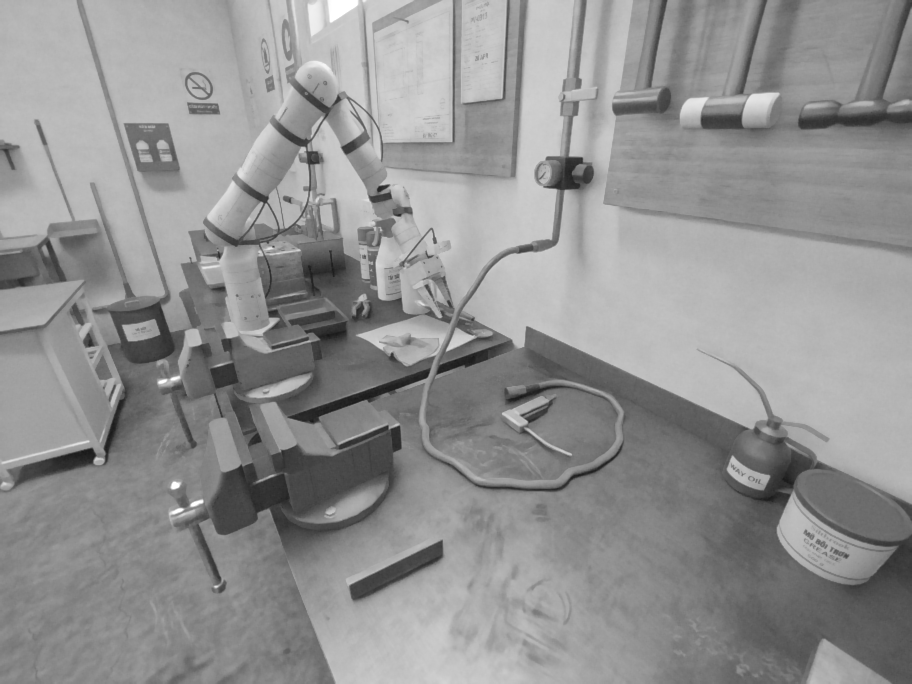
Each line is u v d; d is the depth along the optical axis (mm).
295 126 894
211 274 1665
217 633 1197
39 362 1584
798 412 604
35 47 2226
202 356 766
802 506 498
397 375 939
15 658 1115
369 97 1408
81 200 2586
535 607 464
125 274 2868
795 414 608
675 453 700
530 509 592
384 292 1377
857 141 450
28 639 1163
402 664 411
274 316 1262
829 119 427
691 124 537
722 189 577
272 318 1213
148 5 2438
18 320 1559
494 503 602
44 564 1384
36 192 2447
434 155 1163
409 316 1264
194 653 1146
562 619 452
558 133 826
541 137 864
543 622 449
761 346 624
